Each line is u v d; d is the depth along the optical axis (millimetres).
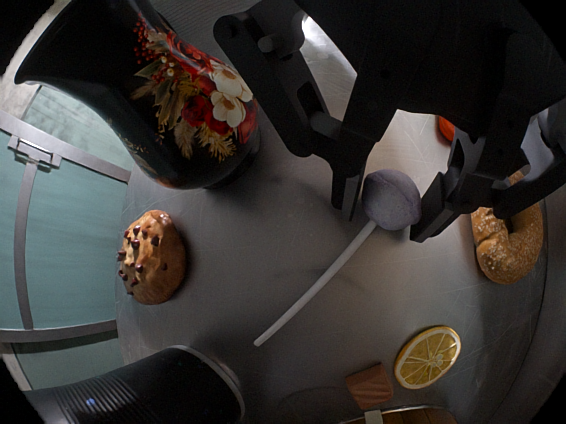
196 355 116
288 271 118
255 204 132
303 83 57
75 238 533
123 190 823
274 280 119
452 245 94
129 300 151
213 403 81
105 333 638
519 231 65
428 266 97
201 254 136
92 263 628
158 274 122
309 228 120
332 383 96
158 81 54
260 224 128
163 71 53
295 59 52
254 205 132
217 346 120
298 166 129
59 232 440
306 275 115
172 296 137
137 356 139
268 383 106
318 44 152
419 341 85
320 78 141
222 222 136
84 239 588
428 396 73
